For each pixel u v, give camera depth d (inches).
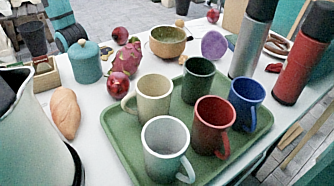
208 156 15.92
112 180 14.02
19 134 8.09
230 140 17.20
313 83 24.53
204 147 15.08
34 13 75.33
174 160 11.90
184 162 12.01
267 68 25.33
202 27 33.88
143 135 12.54
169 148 15.71
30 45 71.65
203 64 20.06
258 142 17.29
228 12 32.27
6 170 7.88
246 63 21.09
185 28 33.44
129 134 17.03
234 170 15.20
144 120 16.99
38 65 19.94
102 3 124.43
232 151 16.29
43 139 9.66
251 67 21.36
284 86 20.00
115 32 26.52
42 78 19.35
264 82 23.92
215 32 24.64
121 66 21.09
